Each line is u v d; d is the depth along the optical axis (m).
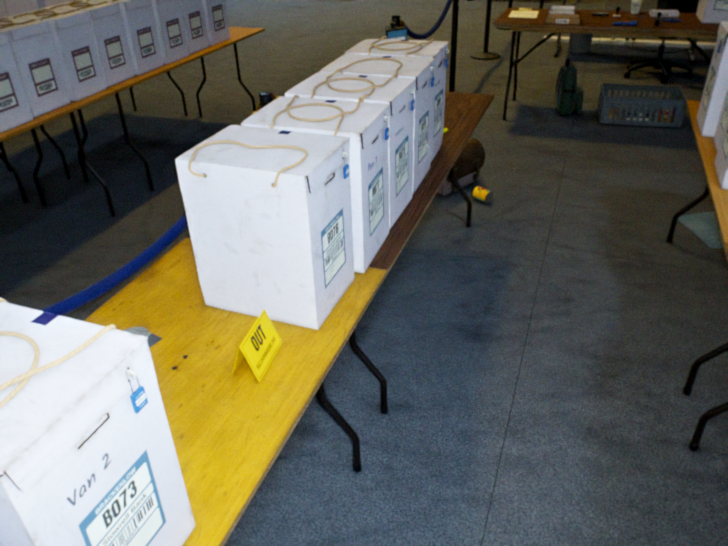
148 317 1.634
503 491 1.995
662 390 2.367
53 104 3.243
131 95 5.537
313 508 1.961
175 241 3.489
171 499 1.005
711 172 2.326
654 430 2.197
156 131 5.111
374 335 2.707
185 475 1.187
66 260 3.342
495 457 2.114
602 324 2.728
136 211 3.833
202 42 4.381
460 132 2.778
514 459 2.104
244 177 1.406
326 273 1.557
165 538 1.008
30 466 0.708
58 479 0.760
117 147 4.814
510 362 2.530
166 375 1.435
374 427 2.247
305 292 1.518
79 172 4.401
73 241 3.524
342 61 2.218
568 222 3.548
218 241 1.536
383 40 2.499
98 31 3.465
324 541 1.861
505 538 1.852
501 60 6.812
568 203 3.756
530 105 5.417
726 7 4.389
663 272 3.072
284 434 1.269
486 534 1.865
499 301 2.900
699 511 1.912
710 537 1.836
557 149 4.514
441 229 3.520
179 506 1.032
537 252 3.272
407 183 2.121
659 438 2.165
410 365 2.531
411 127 2.056
